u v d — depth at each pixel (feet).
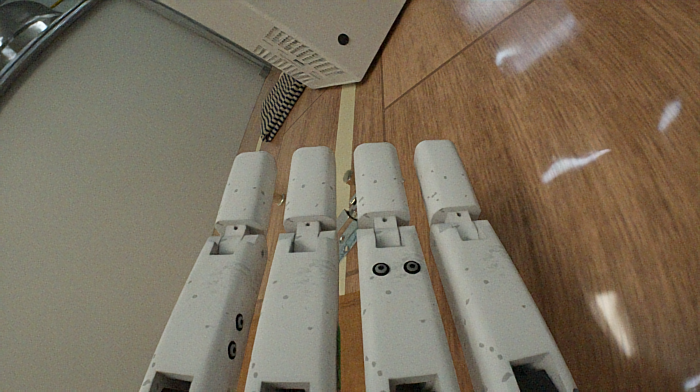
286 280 0.195
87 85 1.756
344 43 0.890
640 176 0.276
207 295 0.184
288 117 1.588
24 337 1.007
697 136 0.224
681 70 0.249
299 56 1.010
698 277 0.190
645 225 0.256
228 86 2.725
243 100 2.788
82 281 1.370
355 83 1.045
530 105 0.445
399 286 0.186
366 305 0.178
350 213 0.689
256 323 0.931
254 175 0.283
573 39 0.407
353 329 0.571
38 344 1.051
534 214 0.381
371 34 0.926
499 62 0.533
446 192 0.259
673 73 0.259
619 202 0.290
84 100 1.713
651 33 0.292
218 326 0.164
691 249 0.205
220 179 2.312
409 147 0.663
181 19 2.521
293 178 0.279
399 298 0.178
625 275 0.258
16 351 0.943
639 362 0.209
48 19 2.015
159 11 2.412
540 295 0.332
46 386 0.986
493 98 0.516
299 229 0.249
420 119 0.669
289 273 0.200
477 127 0.524
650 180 0.264
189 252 1.923
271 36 0.919
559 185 0.364
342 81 1.054
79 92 1.697
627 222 0.275
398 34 0.936
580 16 0.404
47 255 1.267
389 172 0.277
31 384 0.930
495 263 0.195
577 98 0.377
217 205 2.210
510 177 0.433
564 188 0.356
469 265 0.196
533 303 0.165
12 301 1.027
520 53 0.496
